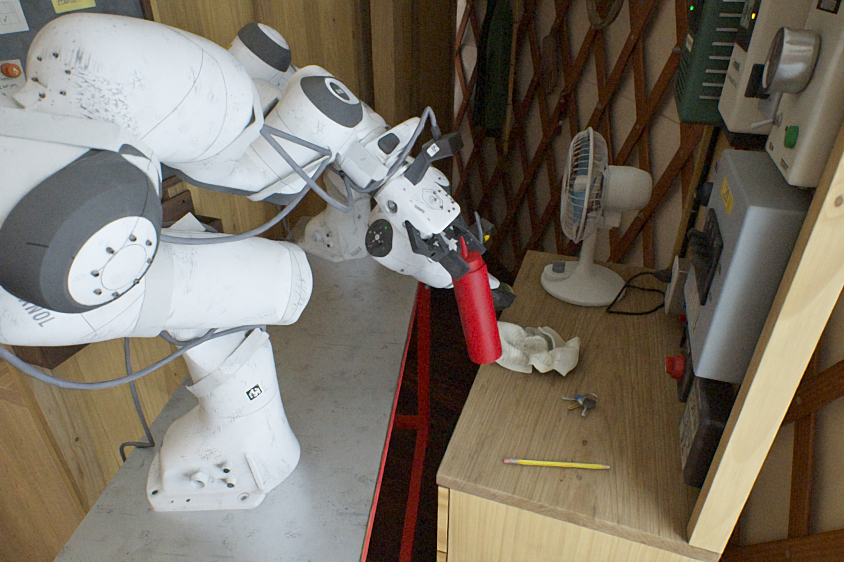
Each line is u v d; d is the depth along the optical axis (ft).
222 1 4.458
